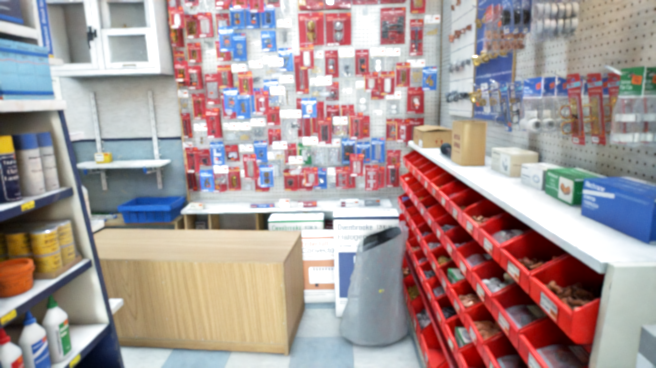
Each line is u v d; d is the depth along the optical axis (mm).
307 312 2431
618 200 829
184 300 2030
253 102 2806
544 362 793
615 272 668
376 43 2745
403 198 2630
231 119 2866
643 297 675
